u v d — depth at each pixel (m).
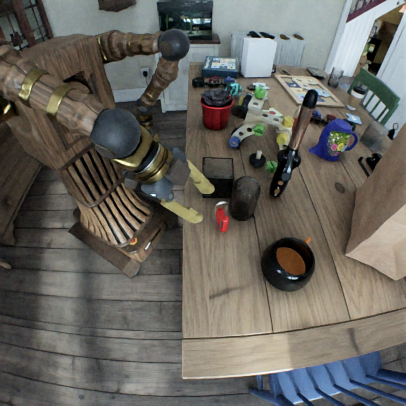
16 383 0.800
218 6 1.645
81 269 1.208
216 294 0.434
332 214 0.553
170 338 1.005
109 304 1.096
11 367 0.843
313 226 0.531
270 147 0.714
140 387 0.861
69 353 0.928
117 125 0.263
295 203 0.574
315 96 0.343
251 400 0.832
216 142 0.725
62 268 1.205
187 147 0.708
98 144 0.271
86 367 0.896
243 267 0.469
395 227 0.351
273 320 0.401
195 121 0.802
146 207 1.190
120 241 1.077
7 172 1.235
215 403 0.827
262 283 0.447
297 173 0.643
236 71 1.021
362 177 0.641
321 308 0.411
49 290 1.118
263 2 1.605
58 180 1.641
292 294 0.431
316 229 0.526
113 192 0.972
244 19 1.739
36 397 0.777
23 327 0.978
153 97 0.732
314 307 0.413
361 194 0.554
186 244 0.502
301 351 0.363
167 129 2.028
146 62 2.057
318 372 0.554
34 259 1.229
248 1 1.604
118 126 0.264
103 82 0.655
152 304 1.106
